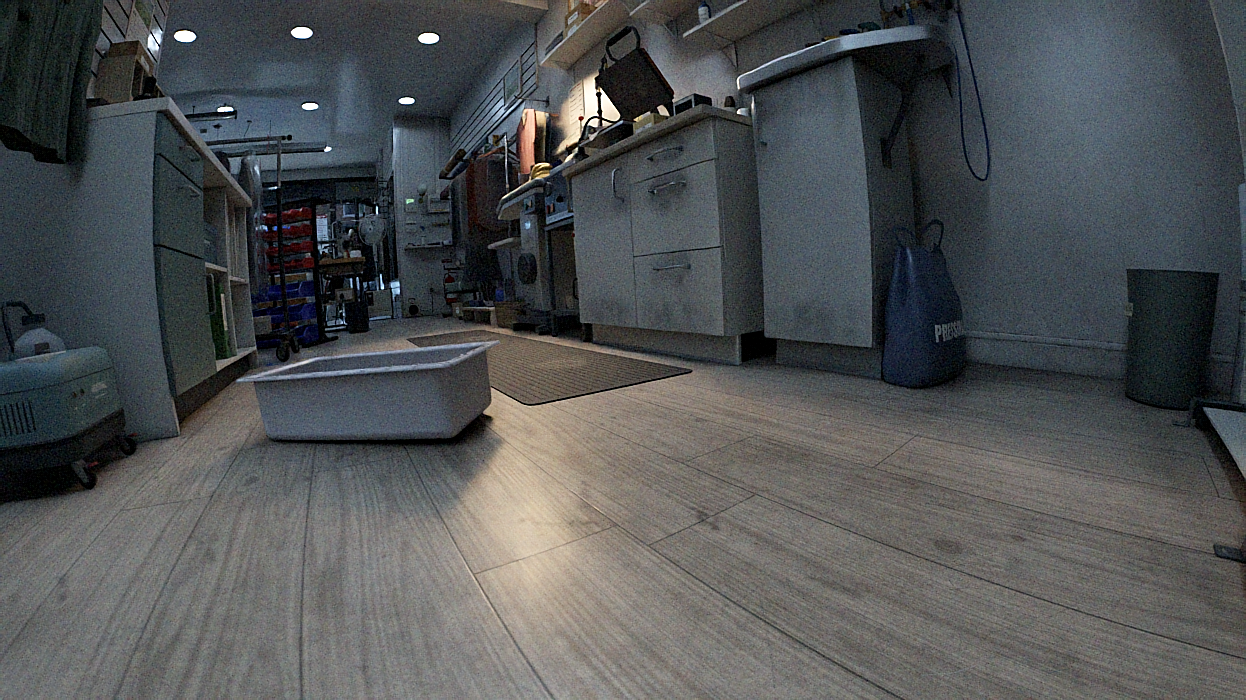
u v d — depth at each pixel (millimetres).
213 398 1324
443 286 6169
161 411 852
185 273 1009
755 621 345
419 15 3263
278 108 4380
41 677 156
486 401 1010
